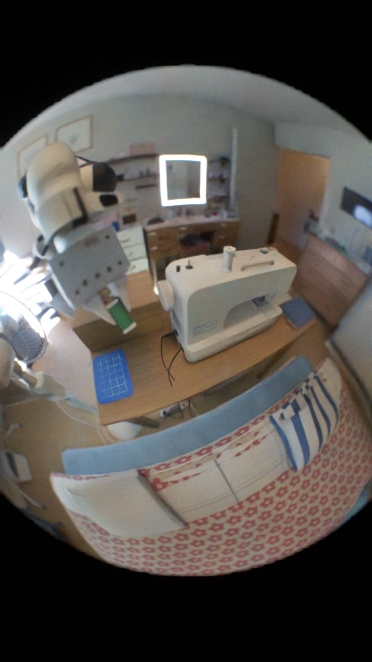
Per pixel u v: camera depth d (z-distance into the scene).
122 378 0.463
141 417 0.622
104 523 0.124
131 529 0.137
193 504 0.266
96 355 0.516
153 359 0.515
